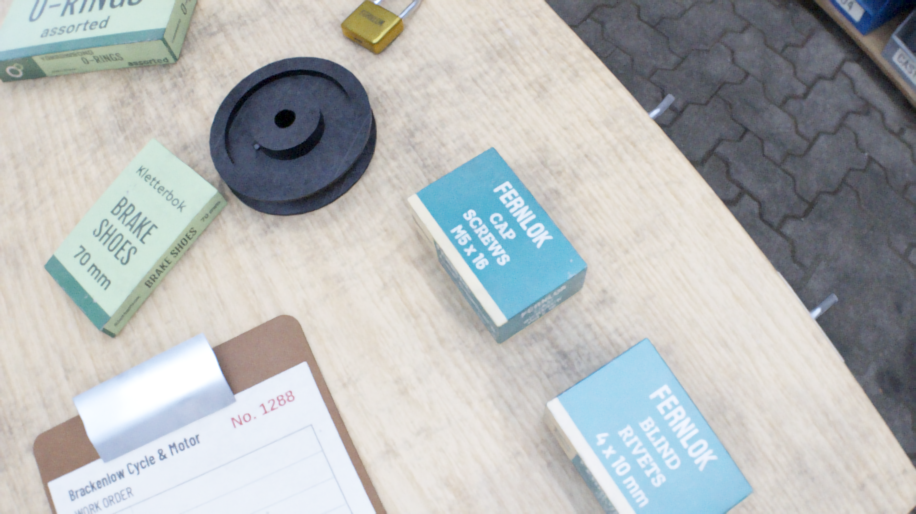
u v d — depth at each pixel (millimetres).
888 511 407
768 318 462
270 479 438
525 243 442
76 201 525
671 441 389
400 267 489
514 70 542
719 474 381
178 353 454
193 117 545
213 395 454
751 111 1570
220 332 479
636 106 525
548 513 426
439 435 448
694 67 1620
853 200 1478
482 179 459
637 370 405
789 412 438
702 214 491
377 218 503
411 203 456
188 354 455
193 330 481
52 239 514
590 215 495
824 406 438
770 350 454
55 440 452
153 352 476
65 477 442
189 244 501
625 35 1662
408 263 490
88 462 446
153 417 448
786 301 465
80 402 444
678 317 466
